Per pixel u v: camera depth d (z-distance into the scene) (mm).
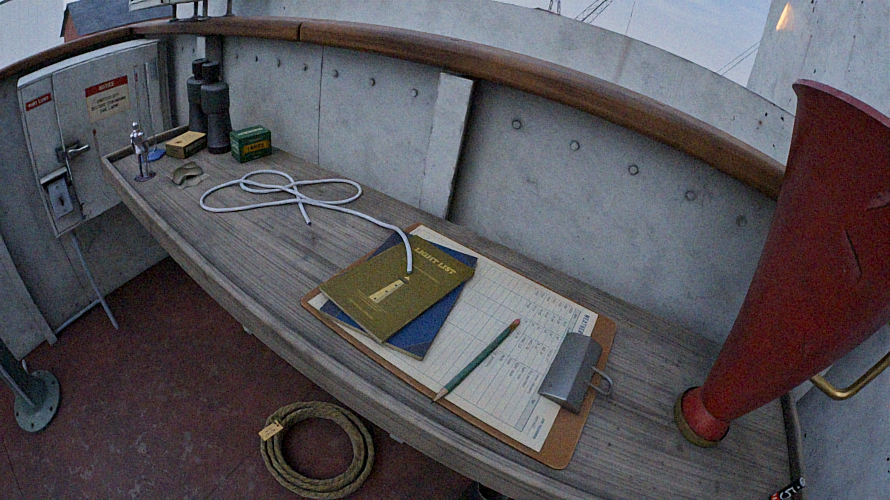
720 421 284
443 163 525
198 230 431
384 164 660
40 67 558
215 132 596
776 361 211
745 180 337
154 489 673
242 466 854
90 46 723
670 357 404
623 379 367
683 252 477
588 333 413
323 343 340
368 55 568
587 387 340
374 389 293
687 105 500
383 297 387
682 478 266
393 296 392
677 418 321
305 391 1136
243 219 472
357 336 352
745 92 446
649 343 420
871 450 204
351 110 638
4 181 557
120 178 461
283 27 534
